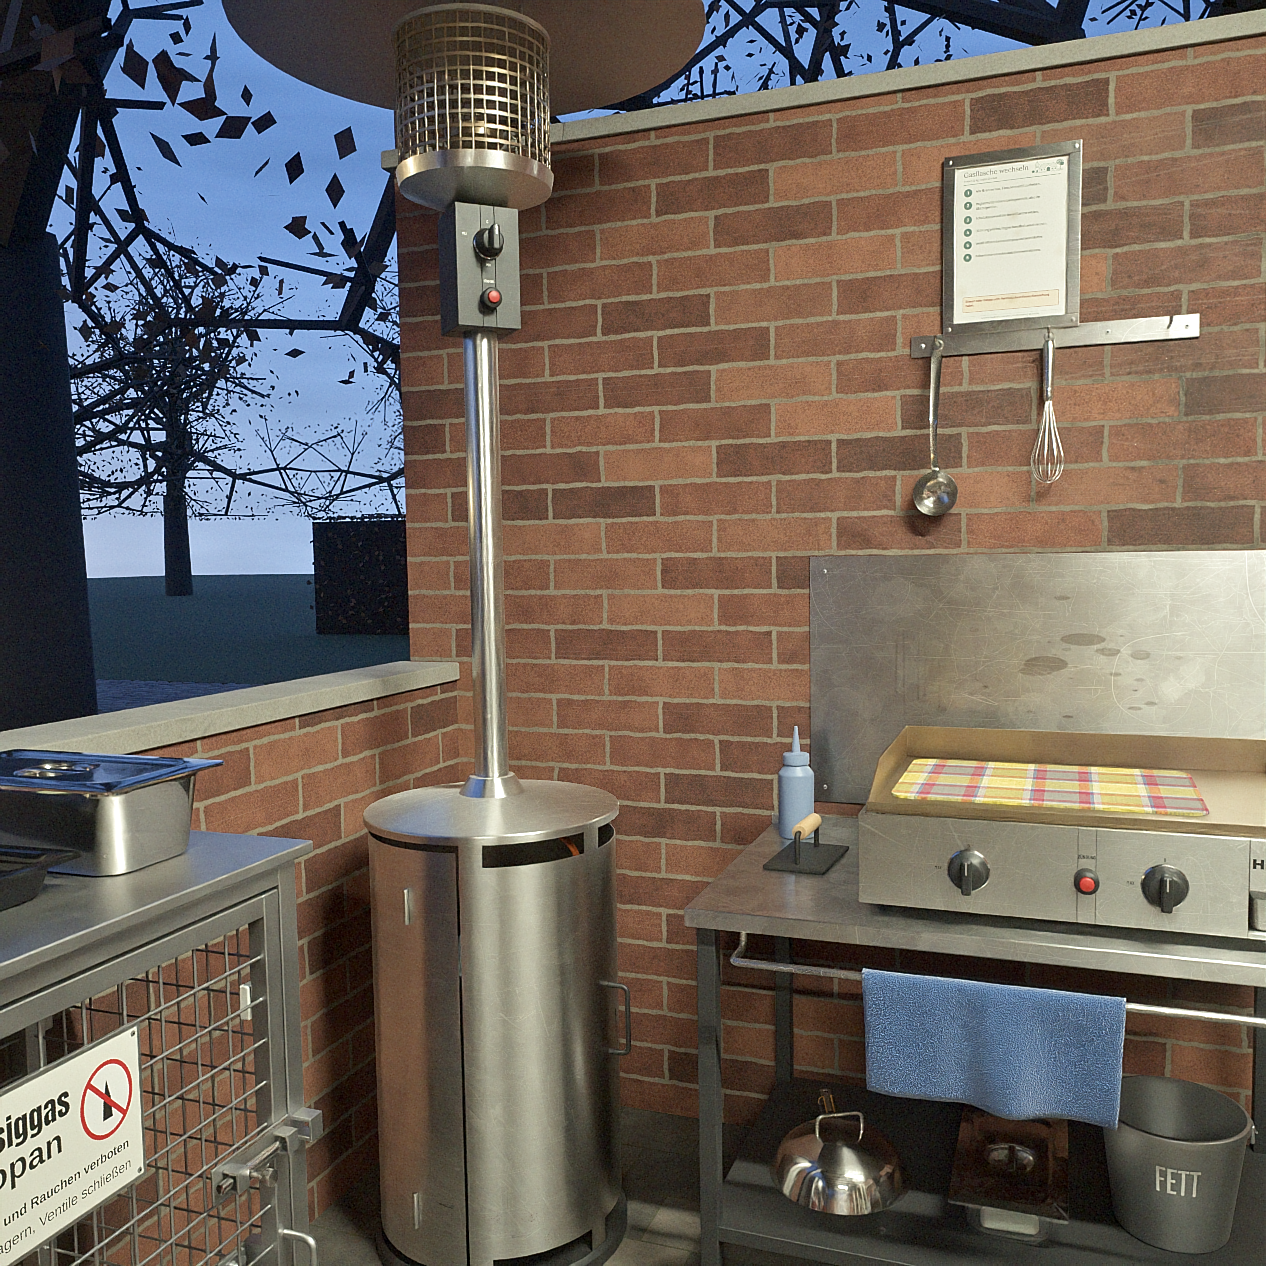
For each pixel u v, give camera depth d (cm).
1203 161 199.8
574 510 246.4
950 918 170.3
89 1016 162.5
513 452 250.3
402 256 255.8
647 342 237.6
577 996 191.5
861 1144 191.7
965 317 215.0
